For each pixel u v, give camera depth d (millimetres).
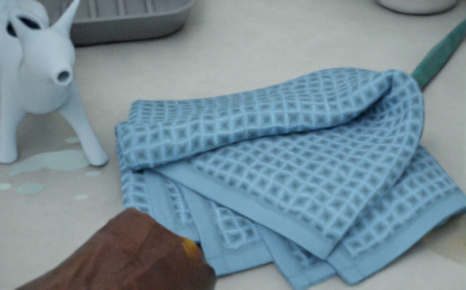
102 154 611
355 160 553
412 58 717
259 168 551
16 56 589
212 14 771
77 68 706
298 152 561
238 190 547
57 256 544
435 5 764
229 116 565
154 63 711
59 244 552
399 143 555
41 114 594
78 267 447
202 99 642
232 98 629
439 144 629
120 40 732
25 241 554
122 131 604
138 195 562
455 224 565
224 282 527
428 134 638
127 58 717
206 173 561
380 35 744
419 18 766
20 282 527
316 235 527
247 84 688
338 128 581
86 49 728
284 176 544
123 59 716
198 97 675
